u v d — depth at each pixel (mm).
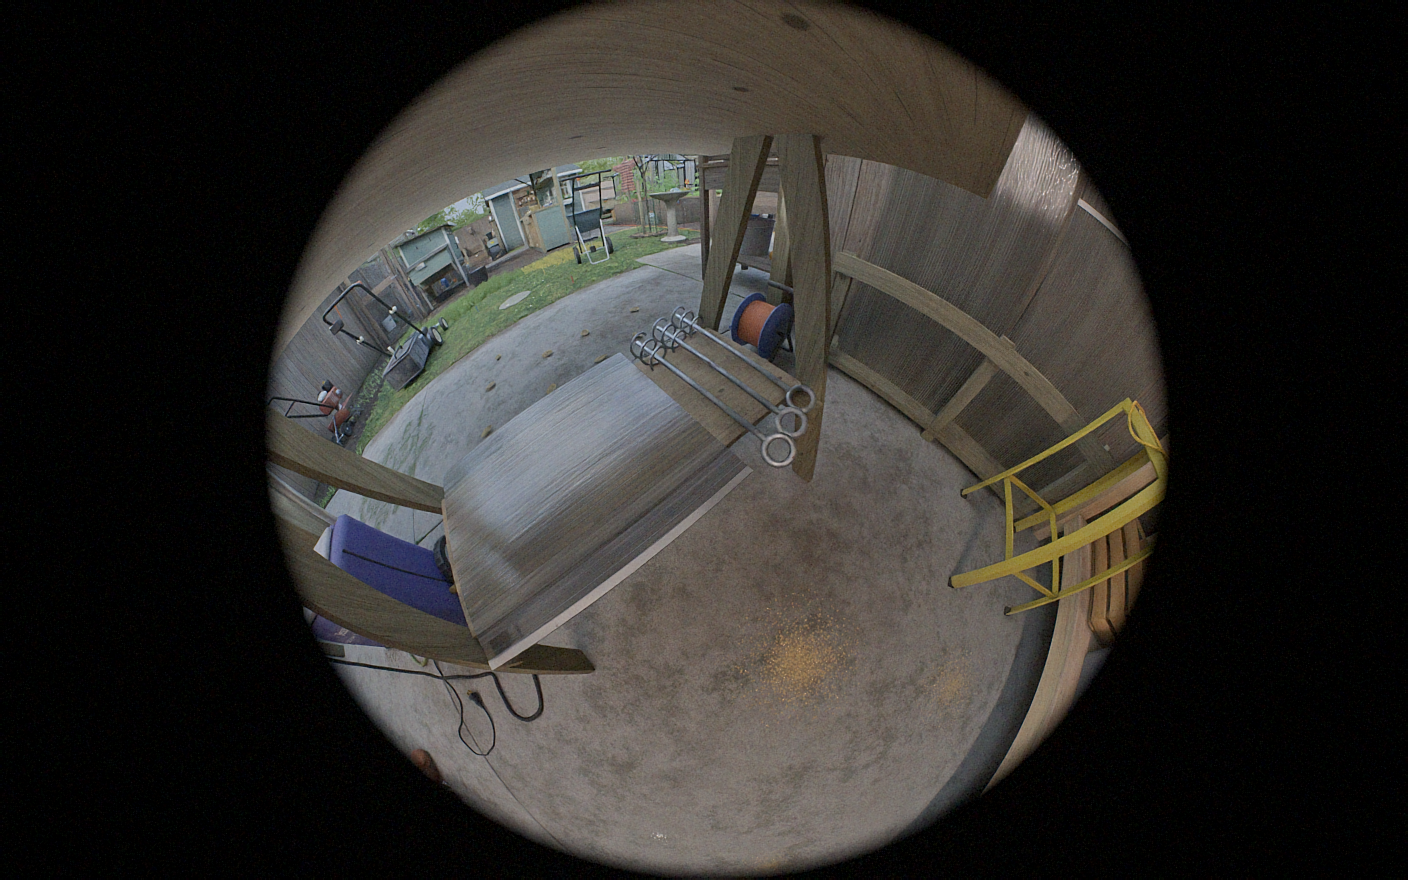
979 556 486
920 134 73
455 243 2378
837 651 410
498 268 3332
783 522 621
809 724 299
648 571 545
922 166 145
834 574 530
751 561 563
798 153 198
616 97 73
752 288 1496
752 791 182
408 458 694
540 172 2573
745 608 494
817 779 186
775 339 917
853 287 836
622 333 1159
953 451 683
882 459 728
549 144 128
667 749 265
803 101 85
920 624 411
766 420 824
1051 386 290
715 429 420
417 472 654
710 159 893
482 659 170
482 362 1115
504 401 897
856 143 157
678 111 120
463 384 1006
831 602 488
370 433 791
